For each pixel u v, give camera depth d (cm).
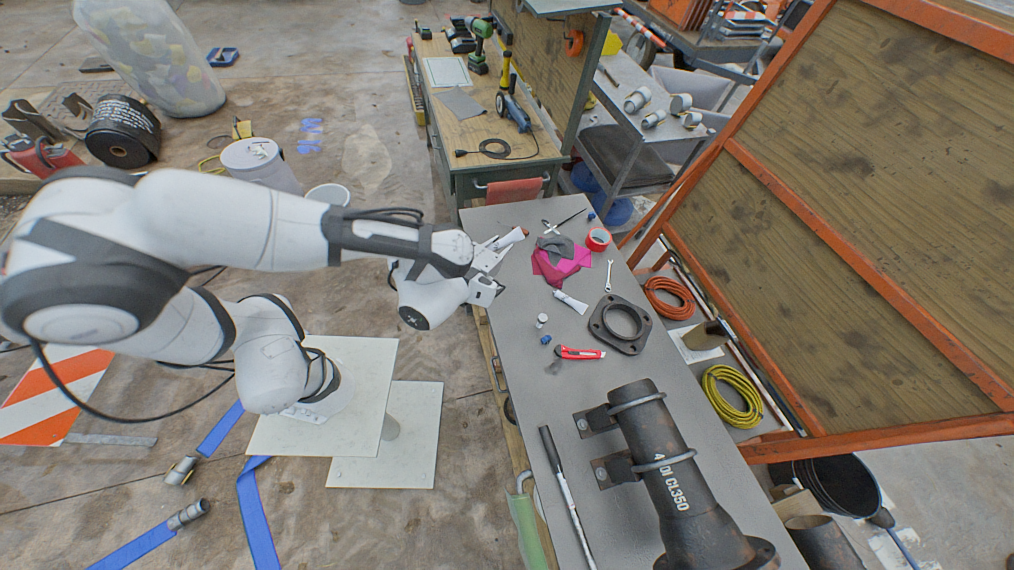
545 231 128.6
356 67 369.9
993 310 74.9
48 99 291.9
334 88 340.0
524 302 109.4
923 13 75.8
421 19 467.4
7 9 387.6
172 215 31.4
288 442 82.1
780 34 439.7
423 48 211.4
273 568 128.5
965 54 72.3
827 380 111.1
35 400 120.1
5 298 26.3
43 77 310.8
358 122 308.2
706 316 204.3
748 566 53.1
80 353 133.7
